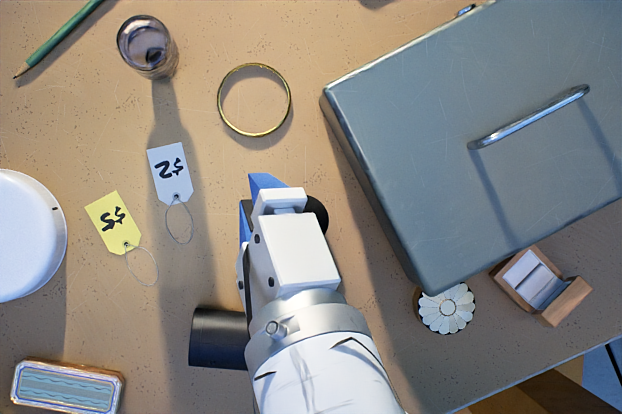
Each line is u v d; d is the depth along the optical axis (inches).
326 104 24.23
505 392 44.10
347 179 26.25
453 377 26.88
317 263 18.55
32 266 24.29
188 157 25.84
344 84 22.85
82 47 25.41
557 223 23.52
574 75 23.32
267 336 17.53
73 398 25.37
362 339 17.50
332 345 16.95
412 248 23.25
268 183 20.35
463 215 23.31
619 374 57.93
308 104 26.02
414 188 23.16
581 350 27.16
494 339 26.91
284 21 25.82
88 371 25.37
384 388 16.74
